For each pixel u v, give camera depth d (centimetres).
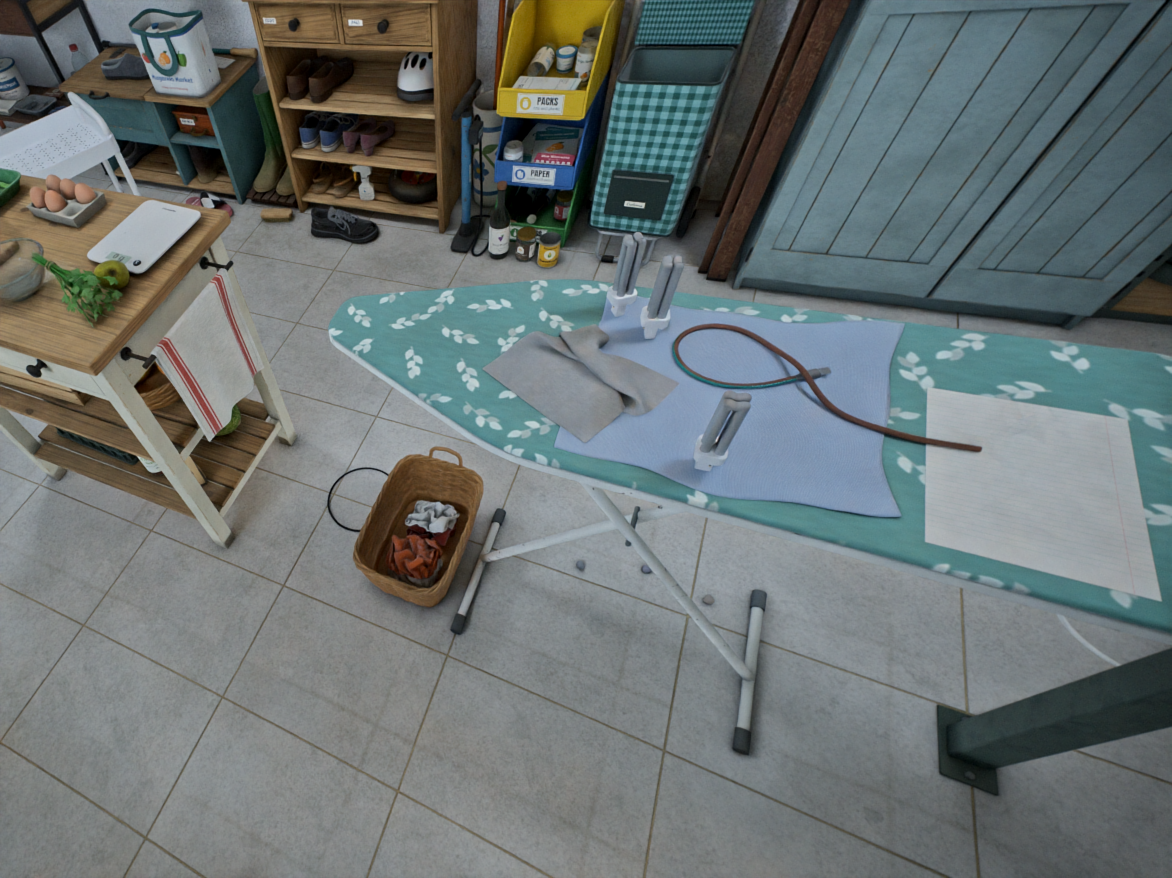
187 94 267.6
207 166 304.1
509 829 137.6
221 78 274.0
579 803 138.4
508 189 255.5
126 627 180.4
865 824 130.1
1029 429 78.8
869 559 74.7
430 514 176.6
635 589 163.3
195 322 137.5
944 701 140.1
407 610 169.4
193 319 136.5
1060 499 73.5
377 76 251.8
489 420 92.4
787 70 172.4
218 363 149.7
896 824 129.5
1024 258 177.2
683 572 164.0
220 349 147.7
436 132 230.9
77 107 255.2
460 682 156.5
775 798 134.3
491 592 168.7
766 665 148.7
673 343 94.7
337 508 192.3
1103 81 147.0
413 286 247.7
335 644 167.2
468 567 173.9
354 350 106.1
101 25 311.2
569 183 224.0
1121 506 72.2
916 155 168.8
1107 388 80.5
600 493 114.4
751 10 182.4
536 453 87.7
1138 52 141.5
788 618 153.9
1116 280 173.0
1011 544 71.5
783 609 155.2
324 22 219.0
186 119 287.6
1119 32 140.3
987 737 124.7
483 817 139.5
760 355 91.3
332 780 148.4
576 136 238.3
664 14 191.4
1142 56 141.7
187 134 293.1
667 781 138.4
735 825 132.6
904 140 167.4
